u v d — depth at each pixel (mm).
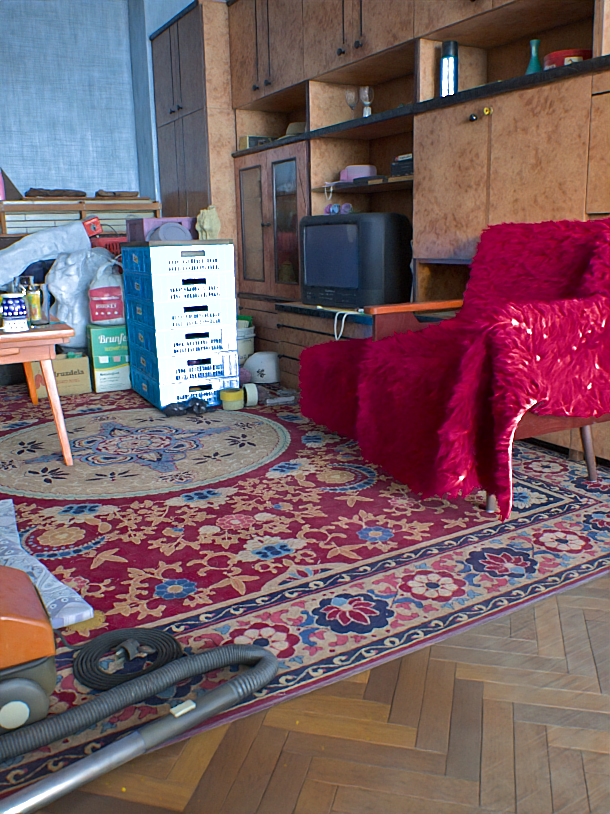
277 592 1624
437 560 1764
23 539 1943
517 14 2557
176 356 3311
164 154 4981
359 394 2393
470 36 2847
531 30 2764
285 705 1235
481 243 2473
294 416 3219
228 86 4344
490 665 1336
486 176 2645
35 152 5037
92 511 2138
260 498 2216
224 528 1992
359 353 2554
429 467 2086
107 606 1575
